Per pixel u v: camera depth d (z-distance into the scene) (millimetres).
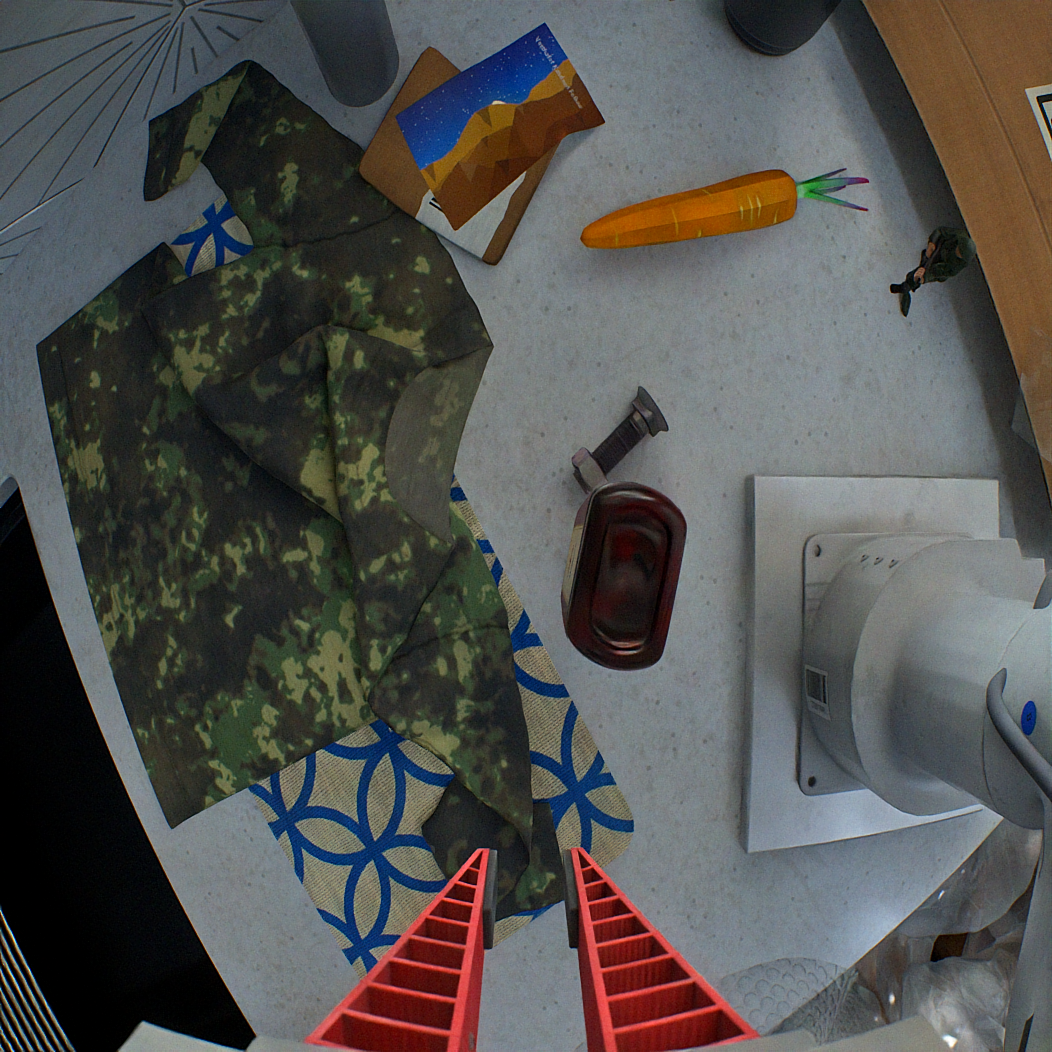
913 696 330
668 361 452
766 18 400
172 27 390
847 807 436
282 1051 81
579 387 451
